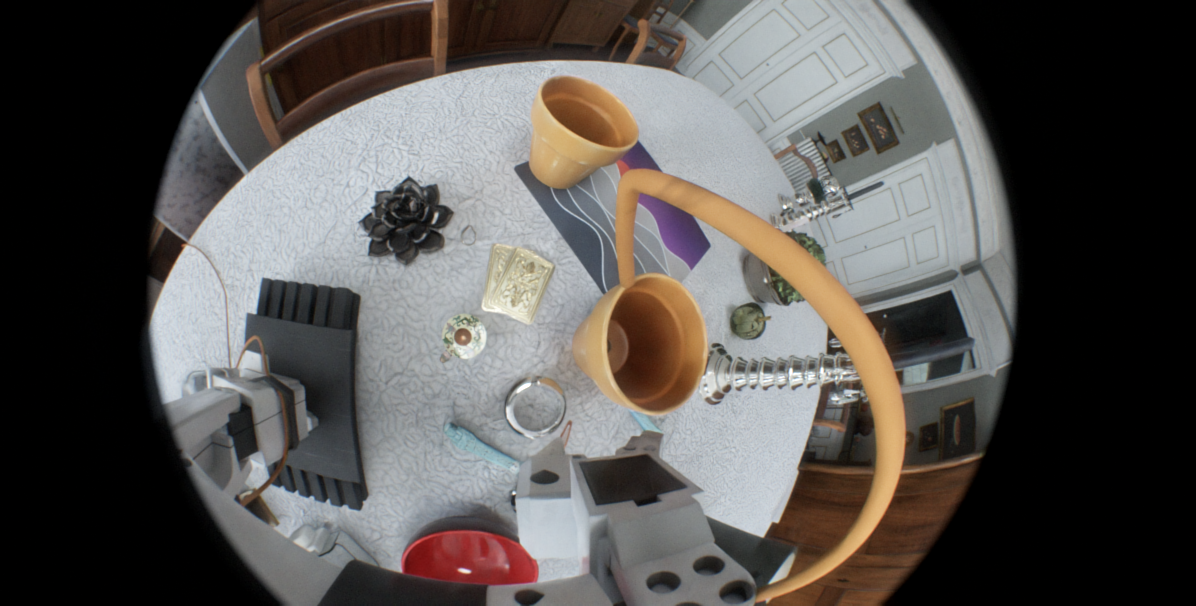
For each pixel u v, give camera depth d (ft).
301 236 0.630
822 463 3.809
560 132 0.797
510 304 0.999
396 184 0.872
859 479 2.440
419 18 2.079
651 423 1.128
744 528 1.378
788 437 1.903
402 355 0.776
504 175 1.118
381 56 2.289
